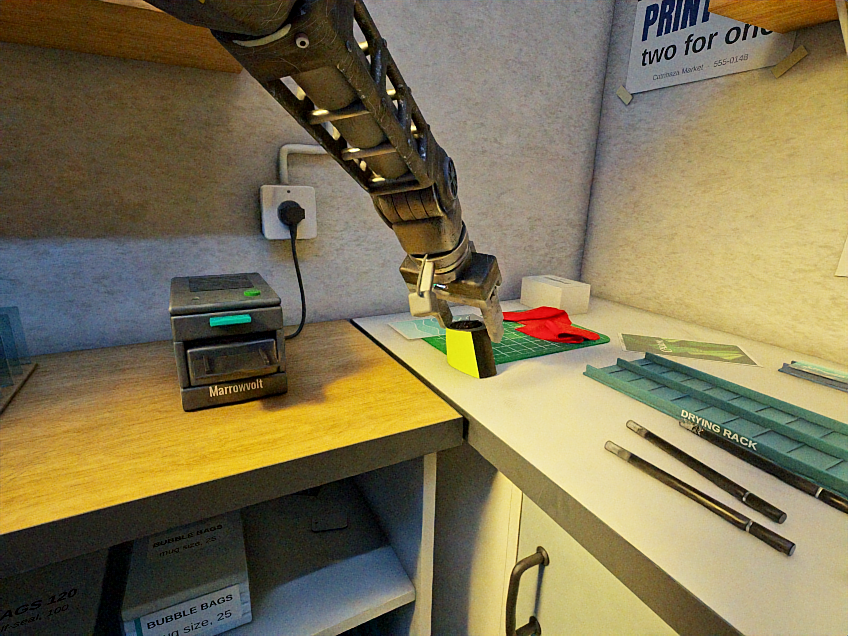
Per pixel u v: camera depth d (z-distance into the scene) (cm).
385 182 37.7
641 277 97.2
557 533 45.9
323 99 27.8
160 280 69.9
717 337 79.8
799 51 69.2
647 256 95.4
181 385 48.3
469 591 68.2
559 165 100.5
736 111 77.7
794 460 41.2
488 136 90.2
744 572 30.7
